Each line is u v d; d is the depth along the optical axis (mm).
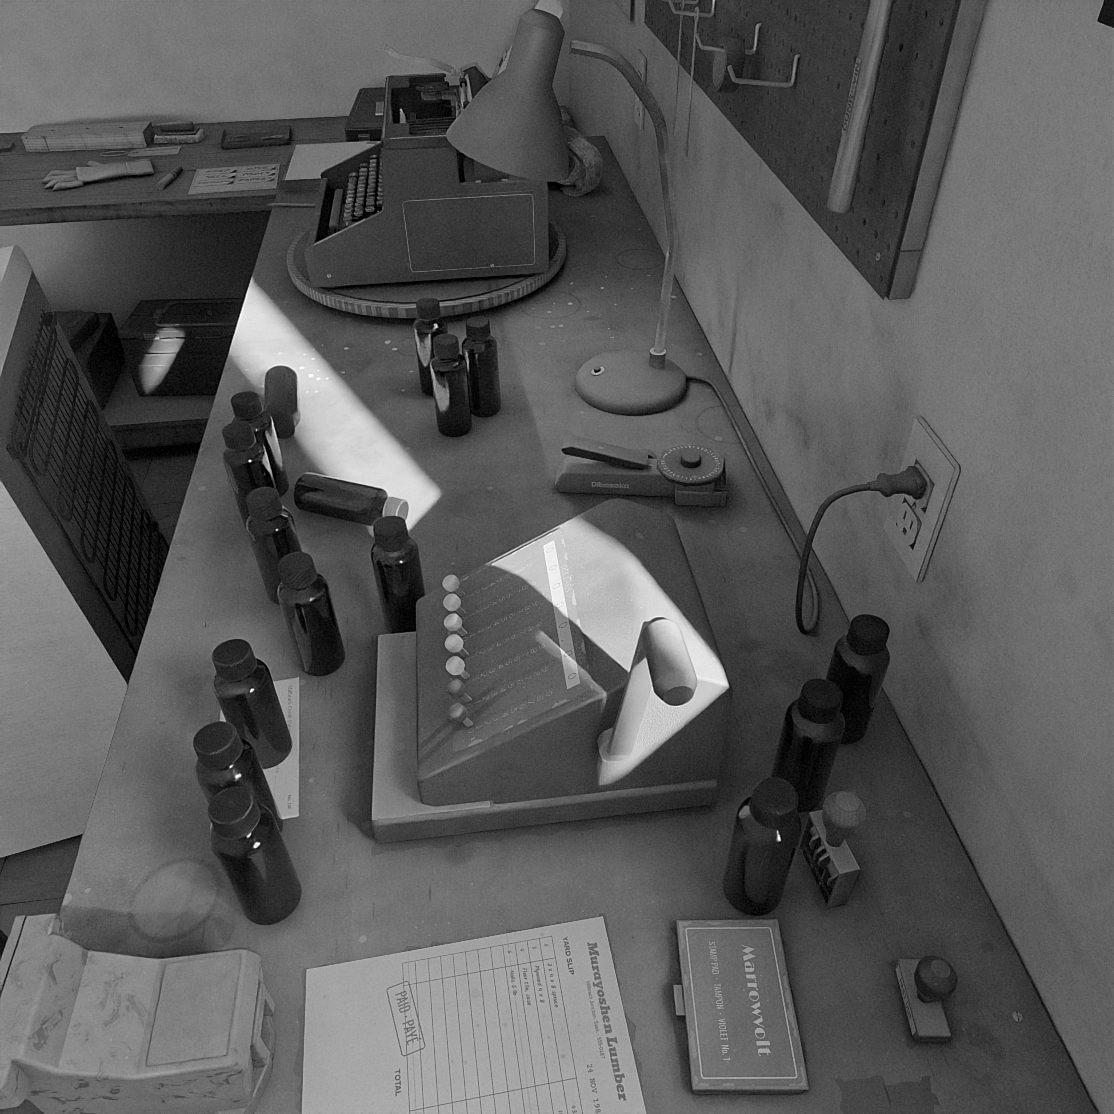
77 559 1387
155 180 2140
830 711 659
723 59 967
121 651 1477
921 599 751
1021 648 615
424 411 1193
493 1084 590
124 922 675
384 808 703
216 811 598
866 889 688
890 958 648
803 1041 608
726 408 1180
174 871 706
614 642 658
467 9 2375
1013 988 632
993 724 659
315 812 743
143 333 2445
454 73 1458
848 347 848
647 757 687
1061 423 552
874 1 624
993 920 668
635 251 1564
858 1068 595
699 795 723
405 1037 612
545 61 938
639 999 629
